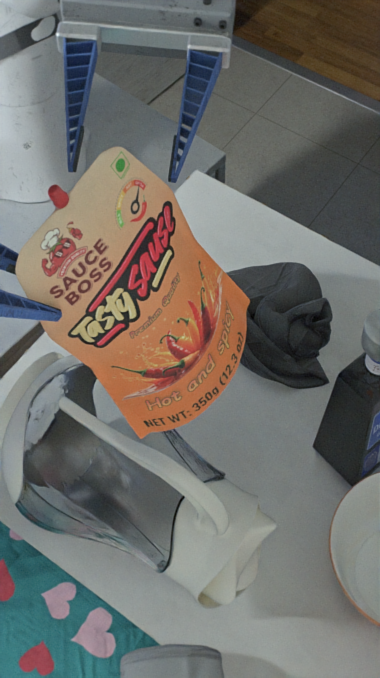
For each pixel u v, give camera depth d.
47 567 0.889
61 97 1.238
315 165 2.299
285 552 0.896
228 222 1.146
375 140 2.350
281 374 1.008
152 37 0.649
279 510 0.922
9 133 1.238
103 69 2.212
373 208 2.214
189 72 0.639
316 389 1.004
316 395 1.000
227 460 0.955
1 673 0.831
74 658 0.838
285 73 2.503
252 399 0.997
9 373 1.019
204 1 0.635
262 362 1.002
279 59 2.533
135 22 0.647
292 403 0.994
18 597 0.872
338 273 1.097
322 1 2.689
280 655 0.839
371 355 0.827
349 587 0.846
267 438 0.969
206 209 1.159
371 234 2.166
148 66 2.349
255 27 2.621
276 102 2.436
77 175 1.323
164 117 1.406
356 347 1.036
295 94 2.454
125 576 0.884
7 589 0.876
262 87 2.471
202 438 0.970
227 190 1.178
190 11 0.634
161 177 1.332
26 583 0.879
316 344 1.005
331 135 2.361
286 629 0.853
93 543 0.903
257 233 1.135
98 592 0.875
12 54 1.145
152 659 0.783
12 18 1.145
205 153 1.360
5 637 0.850
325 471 0.947
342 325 1.053
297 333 0.995
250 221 1.147
